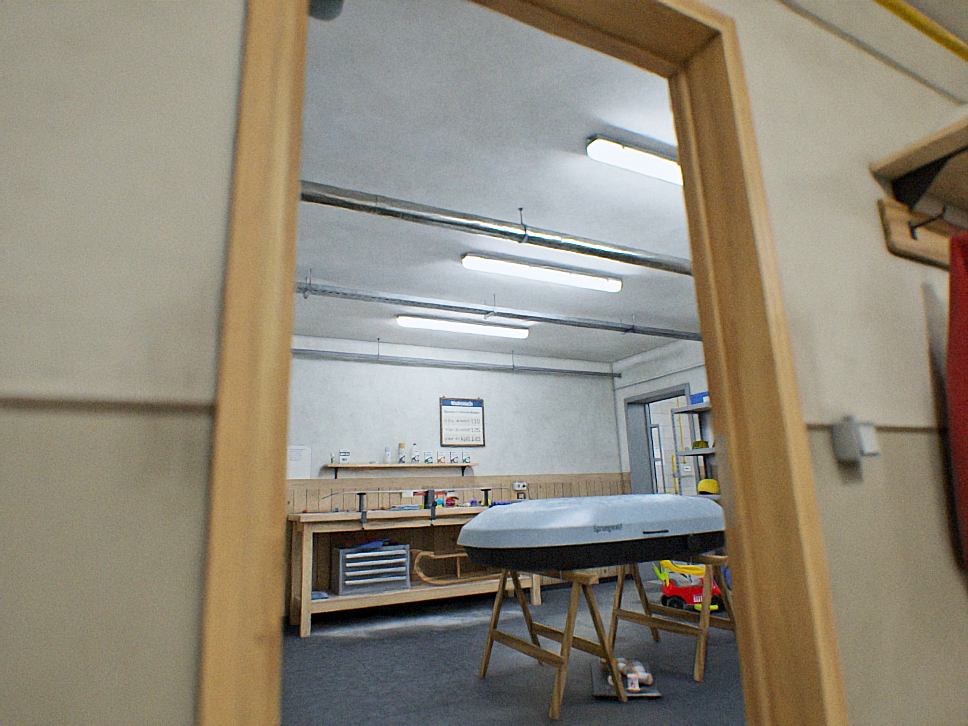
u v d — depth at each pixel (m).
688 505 3.175
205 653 0.568
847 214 1.352
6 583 0.518
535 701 2.759
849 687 1.001
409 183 2.820
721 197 1.229
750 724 1.072
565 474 6.328
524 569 2.757
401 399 5.647
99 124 0.642
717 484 5.196
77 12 0.656
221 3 0.742
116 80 0.660
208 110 0.703
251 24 0.742
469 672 3.258
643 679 2.843
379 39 1.917
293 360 5.250
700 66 1.307
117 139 0.647
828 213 1.313
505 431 6.102
